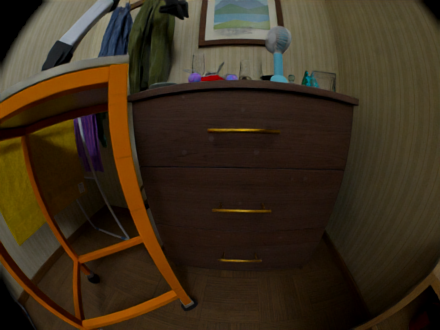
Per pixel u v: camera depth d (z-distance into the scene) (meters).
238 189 0.422
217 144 0.378
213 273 0.607
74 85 0.094
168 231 0.505
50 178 0.270
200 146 0.382
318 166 0.384
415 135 0.202
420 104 0.151
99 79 0.120
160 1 0.328
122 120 0.166
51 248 0.327
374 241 0.366
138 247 0.701
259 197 0.428
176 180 0.422
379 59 0.260
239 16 0.487
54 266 0.283
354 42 0.352
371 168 0.443
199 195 0.436
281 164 0.389
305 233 0.477
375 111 0.382
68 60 0.126
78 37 0.102
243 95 0.330
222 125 0.360
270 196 0.425
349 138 0.346
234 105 0.341
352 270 0.442
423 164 0.177
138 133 0.374
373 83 0.348
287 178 0.402
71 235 0.539
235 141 0.373
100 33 0.452
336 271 0.529
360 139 0.508
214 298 0.474
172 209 0.463
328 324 0.275
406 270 0.155
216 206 0.447
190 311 0.400
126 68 0.141
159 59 0.486
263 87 0.310
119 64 0.131
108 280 0.425
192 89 0.319
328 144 0.359
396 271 0.198
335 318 0.289
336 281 0.472
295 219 0.454
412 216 0.206
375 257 0.331
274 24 0.495
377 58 0.268
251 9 0.461
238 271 0.622
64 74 0.075
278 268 0.612
